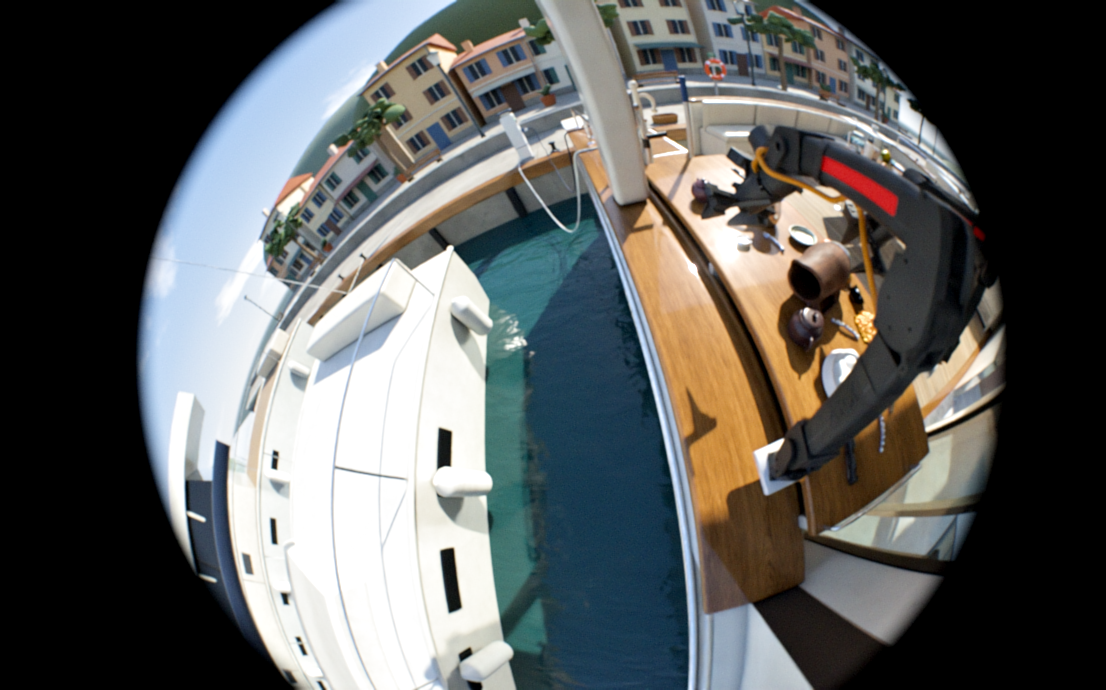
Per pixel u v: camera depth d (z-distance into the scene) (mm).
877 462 240
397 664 672
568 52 355
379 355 2255
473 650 1054
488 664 894
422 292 2456
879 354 109
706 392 510
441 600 1155
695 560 654
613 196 950
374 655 641
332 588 876
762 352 454
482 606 1498
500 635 1488
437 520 1523
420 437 1672
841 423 162
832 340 387
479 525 2016
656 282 679
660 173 848
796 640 102
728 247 583
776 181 224
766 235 552
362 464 1684
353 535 1385
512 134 3307
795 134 130
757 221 342
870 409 124
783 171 196
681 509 810
